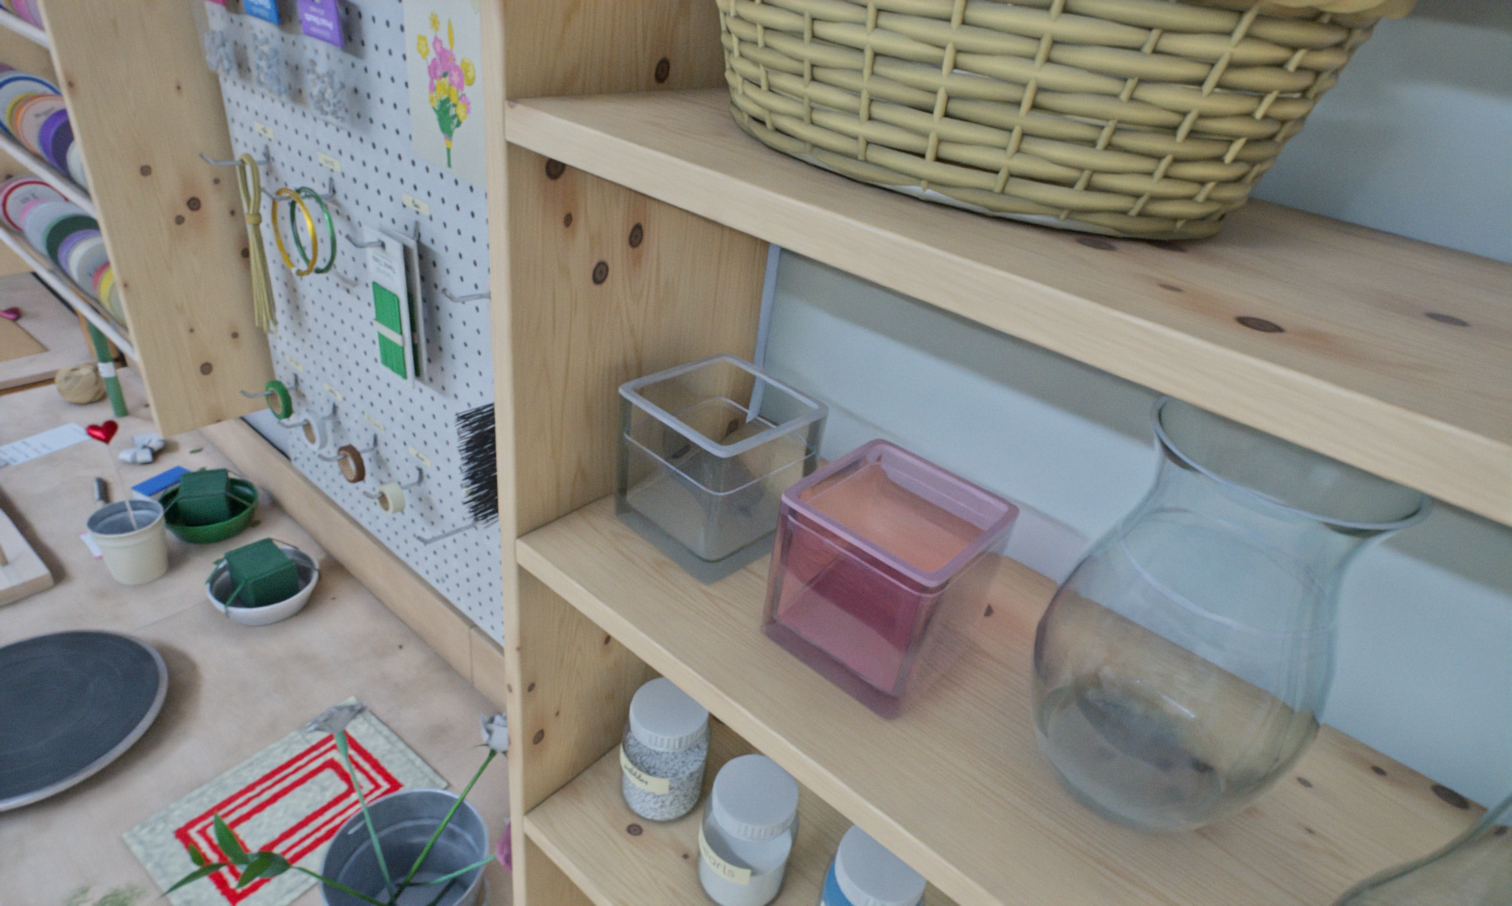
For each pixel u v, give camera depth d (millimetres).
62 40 1001
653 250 543
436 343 987
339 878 912
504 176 438
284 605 1317
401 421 1113
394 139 900
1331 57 293
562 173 463
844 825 737
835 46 333
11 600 1307
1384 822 447
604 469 598
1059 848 410
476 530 1079
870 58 323
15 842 1003
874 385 633
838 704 470
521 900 775
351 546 1408
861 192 348
